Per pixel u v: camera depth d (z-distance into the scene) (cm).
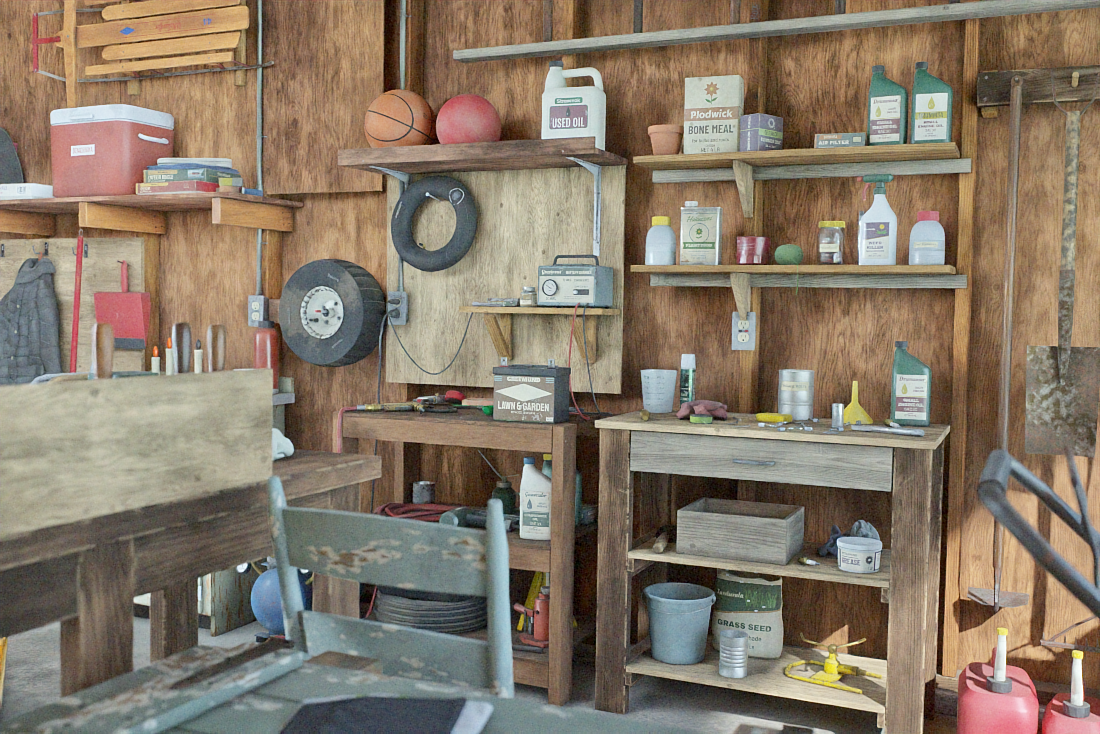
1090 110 295.1
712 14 337.0
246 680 124.7
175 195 375.8
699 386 343.7
